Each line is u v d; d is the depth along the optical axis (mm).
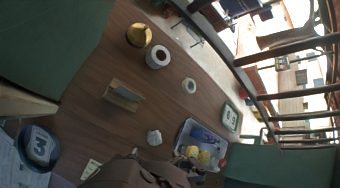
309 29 2741
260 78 2486
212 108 584
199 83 552
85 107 299
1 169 170
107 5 172
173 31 1920
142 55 414
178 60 500
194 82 507
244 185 499
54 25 81
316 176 227
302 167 306
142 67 409
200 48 2238
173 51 492
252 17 1546
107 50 349
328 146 207
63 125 258
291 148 338
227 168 592
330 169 183
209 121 562
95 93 319
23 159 151
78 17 116
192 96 519
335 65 1106
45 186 313
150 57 392
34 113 114
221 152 577
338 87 85
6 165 203
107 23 353
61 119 257
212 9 1750
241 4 1165
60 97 262
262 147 517
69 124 268
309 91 131
